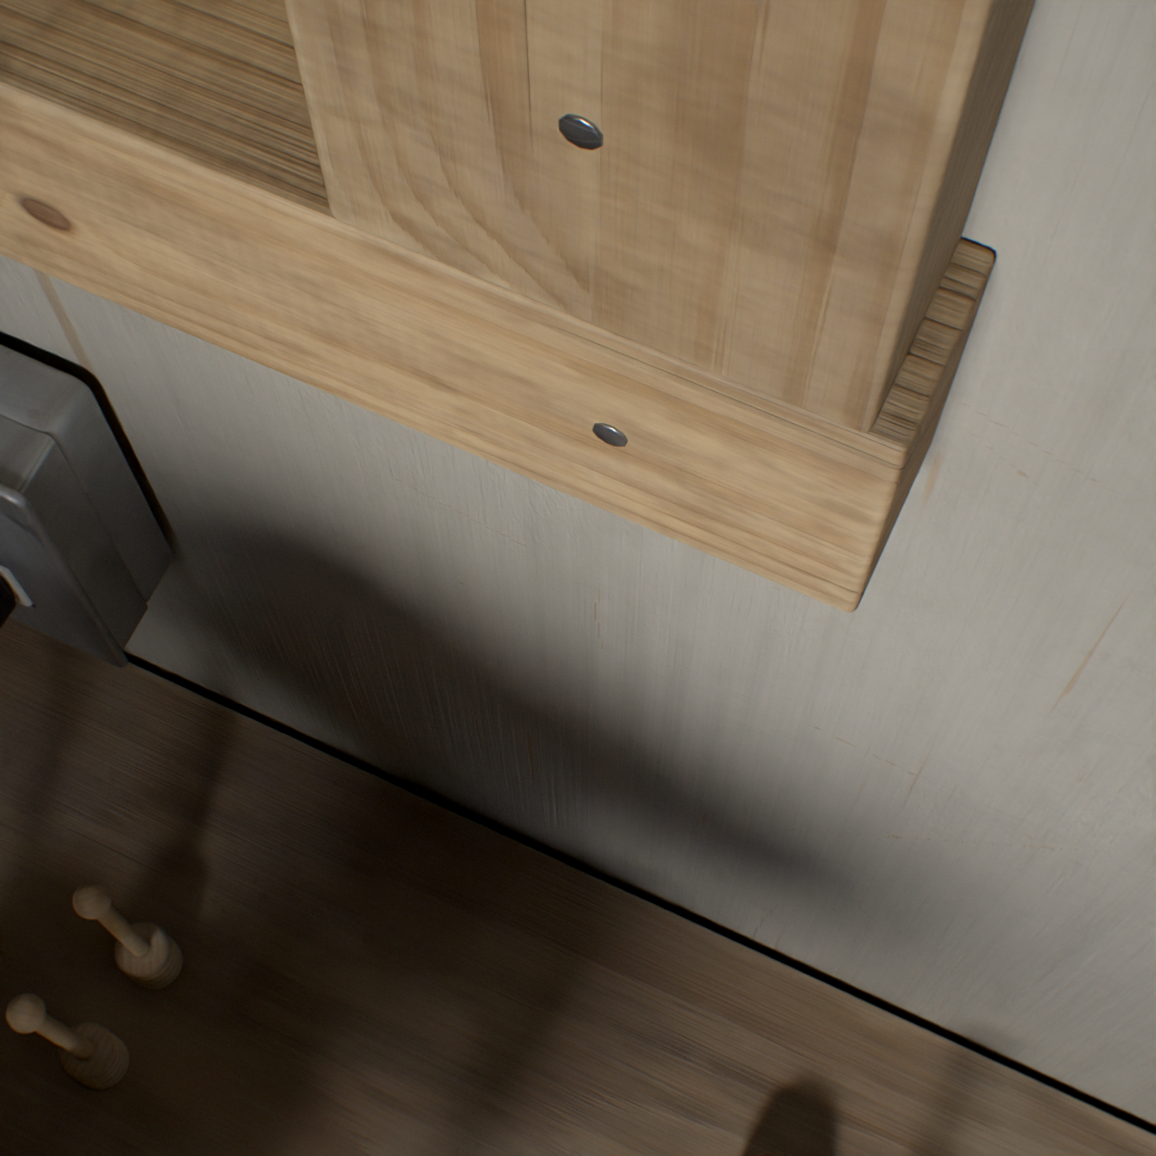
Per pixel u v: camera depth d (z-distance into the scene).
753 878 0.669
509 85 0.248
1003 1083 0.719
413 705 0.671
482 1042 0.729
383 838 0.759
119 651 0.606
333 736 0.762
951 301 0.295
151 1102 0.723
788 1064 0.723
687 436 0.311
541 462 0.346
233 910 0.750
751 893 0.687
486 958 0.741
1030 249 0.295
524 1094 0.721
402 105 0.263
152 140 0.309
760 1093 0.720
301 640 0.663
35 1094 0.725
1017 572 0.387
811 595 0.343
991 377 0.330
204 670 0.763
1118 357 0.309
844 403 0.280
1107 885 0.519
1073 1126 0.713
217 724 0.778
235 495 0.561
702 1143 0.713
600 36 0.230
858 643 0.453
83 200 0.336
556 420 0.328
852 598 0.337
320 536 0.559
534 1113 0.719
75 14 0.318
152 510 0.610
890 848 0.574
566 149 0.255
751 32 0.217
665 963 0.738
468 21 0.240
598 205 0.263
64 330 0.507
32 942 0.747
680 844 0.673
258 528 0.578
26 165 0.334
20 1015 0.626
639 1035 0.728
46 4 0.319
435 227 0.289
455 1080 0.724
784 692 0.502
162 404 0.523
